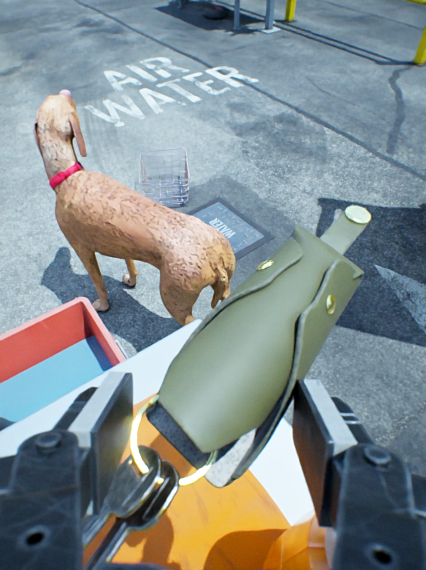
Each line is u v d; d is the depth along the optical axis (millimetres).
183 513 289
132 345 1485
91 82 3202
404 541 53
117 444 106
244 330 118
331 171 2220
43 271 1764
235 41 3763
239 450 133
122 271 1748
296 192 2100
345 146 2397
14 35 4131
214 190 2136
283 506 290
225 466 130
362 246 1805
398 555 50
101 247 1234
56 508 56
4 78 3327
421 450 1194
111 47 3765
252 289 132
